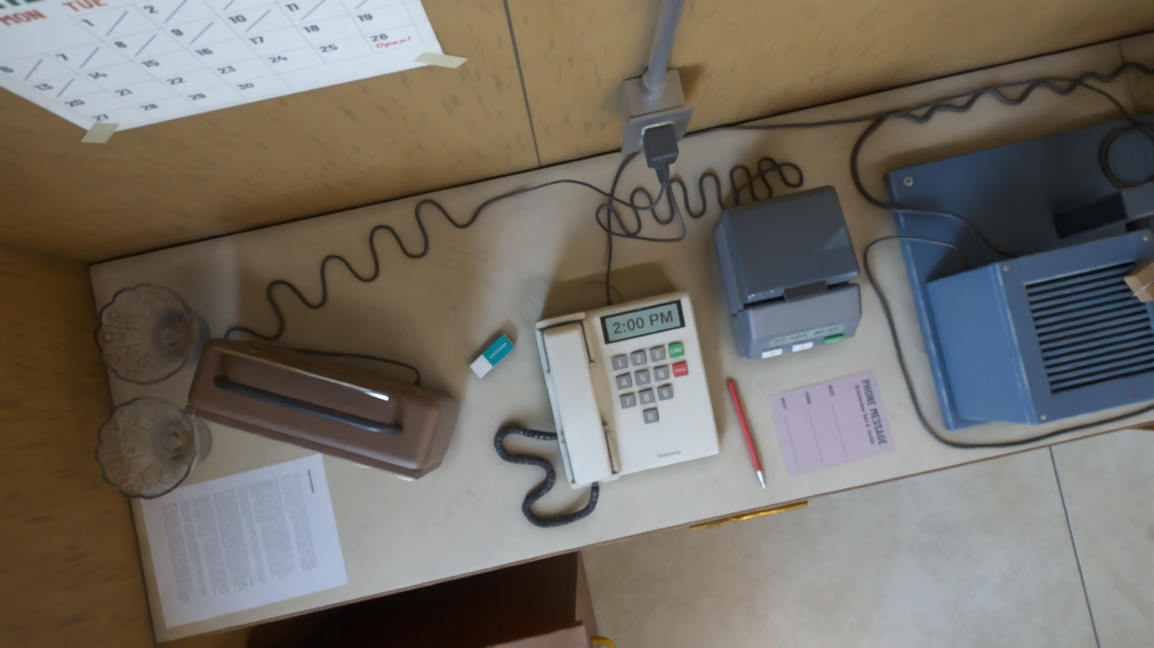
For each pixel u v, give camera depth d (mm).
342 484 1069
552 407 1032
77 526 957
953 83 1099
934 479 1958
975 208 1067
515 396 1076
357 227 1090
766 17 769
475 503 1067
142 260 1088
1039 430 1071
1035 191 1068
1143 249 879
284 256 1088
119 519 1041
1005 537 1949
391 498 1068
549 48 728
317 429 915
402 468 916
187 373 1079
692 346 1025
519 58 735
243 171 871
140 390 1078
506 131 925
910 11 838
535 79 791
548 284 1085
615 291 1084
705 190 1092
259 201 987
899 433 1071
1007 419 925
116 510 1039
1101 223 974
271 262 1087
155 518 1067
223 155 813
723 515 1066
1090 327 875
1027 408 878
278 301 1084
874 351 1078
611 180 1093
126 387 1078
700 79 898
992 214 1066
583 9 667
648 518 1065
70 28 531
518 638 1209
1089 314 888
